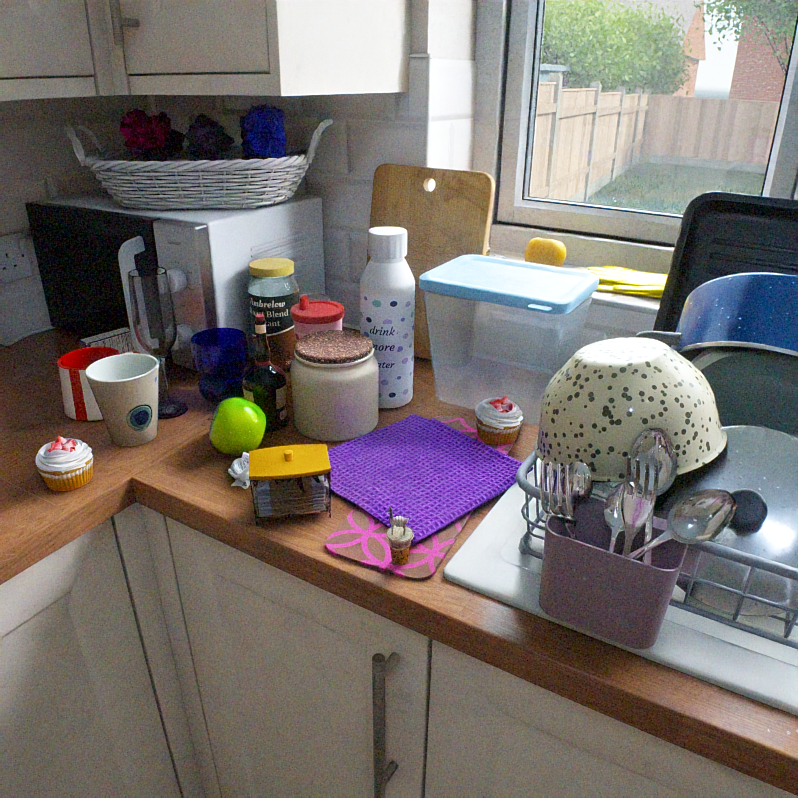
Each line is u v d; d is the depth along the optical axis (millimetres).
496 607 636
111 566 865
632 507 512
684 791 582
